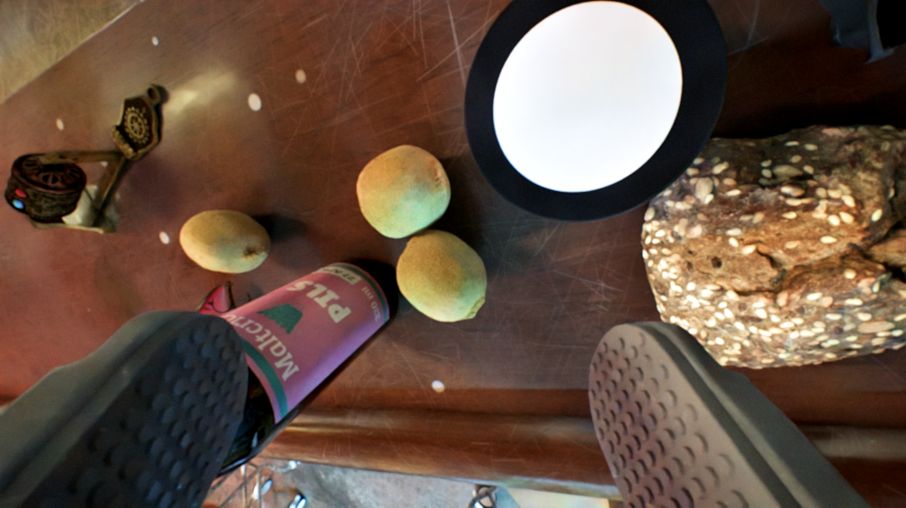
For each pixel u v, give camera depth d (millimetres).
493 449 225
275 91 217
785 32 135
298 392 146
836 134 129
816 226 122
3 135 329
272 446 300
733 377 60
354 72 197
